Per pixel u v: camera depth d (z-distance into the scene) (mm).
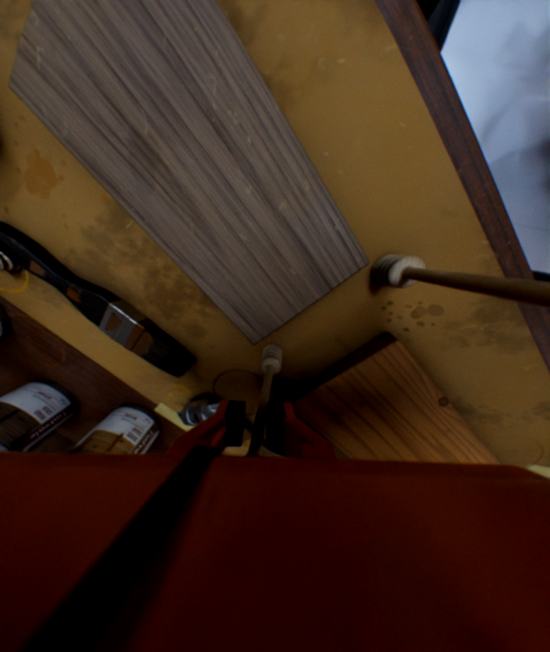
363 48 88
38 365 230
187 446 65
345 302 145
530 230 225
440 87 91
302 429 78
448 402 154
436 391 151
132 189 113
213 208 111
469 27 165
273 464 52
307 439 73
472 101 186
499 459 200
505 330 139
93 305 161
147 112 96
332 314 150
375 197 113
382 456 196
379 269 123
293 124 103
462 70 178
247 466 51
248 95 88
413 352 157
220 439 84
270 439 89
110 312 161
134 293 166
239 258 123
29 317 194
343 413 176
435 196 109
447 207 111
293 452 81
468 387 165
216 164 102
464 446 174
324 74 94
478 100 185
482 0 157
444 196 109
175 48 84
